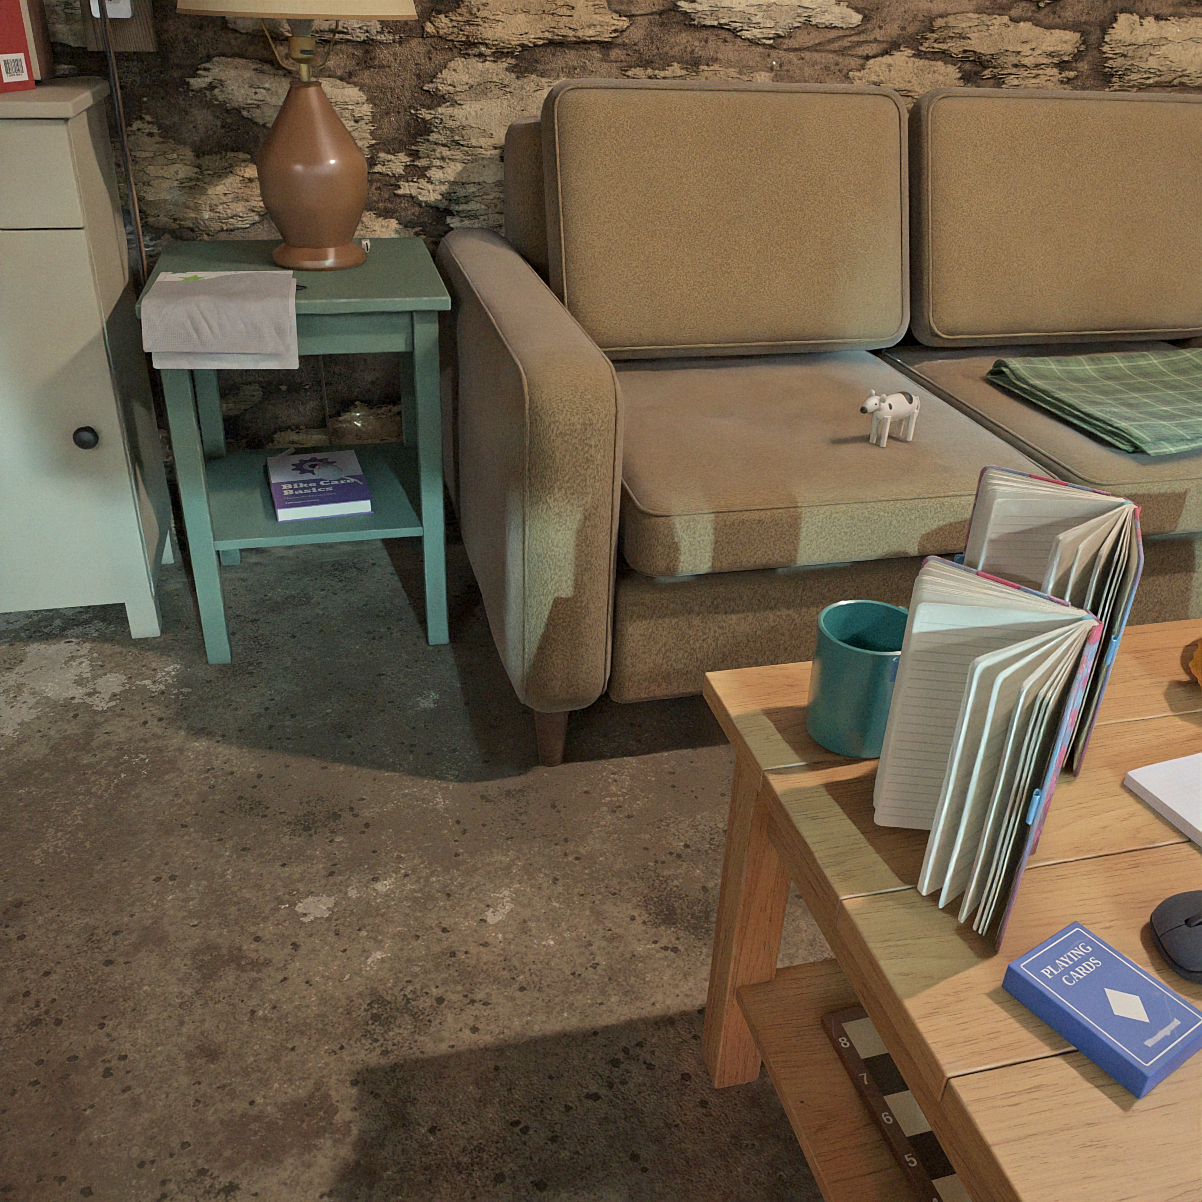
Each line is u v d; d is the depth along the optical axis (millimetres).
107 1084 1090
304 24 1538
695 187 1702
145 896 1315
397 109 1874
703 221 1715
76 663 1749
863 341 1824
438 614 1810
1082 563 783
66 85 1599
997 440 1576
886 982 656
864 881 726
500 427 1320
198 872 1353
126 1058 1117
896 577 1500
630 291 1698
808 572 1473
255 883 1341
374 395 2103
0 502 1636
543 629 1376
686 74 1941
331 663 1776
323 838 1415
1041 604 684
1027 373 1749
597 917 1313
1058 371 1779
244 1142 1041
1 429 1586
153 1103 1073
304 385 2062
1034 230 1839
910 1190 867
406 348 1597
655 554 1359
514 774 1544
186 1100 1078
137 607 1793
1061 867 744
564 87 1656
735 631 1477
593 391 1245
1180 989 654
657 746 1613
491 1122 1070
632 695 1487
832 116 1732
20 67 1503
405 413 1993
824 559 1421
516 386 1257
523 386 1244
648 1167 1035
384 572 2054
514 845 1417
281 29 1761
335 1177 1014
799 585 1468
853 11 1977
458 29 1822
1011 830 640
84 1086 1087
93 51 1730
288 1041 1143
